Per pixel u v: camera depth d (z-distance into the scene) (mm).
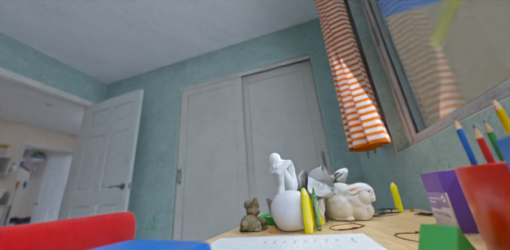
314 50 1895
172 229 1828
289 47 1999
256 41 2163
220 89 2162
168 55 2353
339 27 970
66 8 1712
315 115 1767
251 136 1918
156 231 1860
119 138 2120
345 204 514
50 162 4866
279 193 461
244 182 1748
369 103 809
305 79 1906
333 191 529
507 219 198
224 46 2278
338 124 1616
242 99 2020
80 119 3878
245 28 2054
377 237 327
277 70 2040
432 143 533
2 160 3500
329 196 508
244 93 2087
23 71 1994
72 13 1760
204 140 2029
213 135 2012
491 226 210
